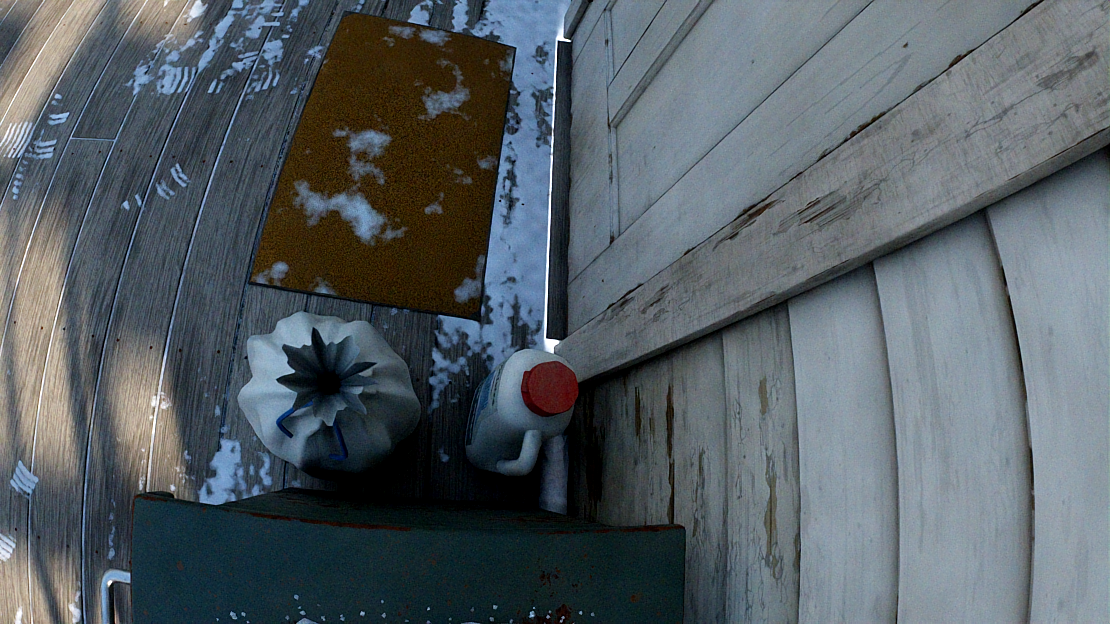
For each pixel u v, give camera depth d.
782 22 0.484
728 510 0.489
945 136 0.271
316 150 0.967
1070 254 0.203
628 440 0.739
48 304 0.698
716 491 0.524
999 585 0.218
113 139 0.818
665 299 0.631
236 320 0.841
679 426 0.603
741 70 0.560
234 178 0.901
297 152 0.953
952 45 0.274
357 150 0.998
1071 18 0.165
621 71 0.912
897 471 0.311
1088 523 0.170
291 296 0.889
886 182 0.322
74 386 0.691
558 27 1.301
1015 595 0.206
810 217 0.400
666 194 0.699
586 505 0.843
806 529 0.385
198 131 0.893
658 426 0.660
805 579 0.373
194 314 0.814
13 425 0.617
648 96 0.812
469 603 0.335
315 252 0.916
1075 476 0.185
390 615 0.314
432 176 1.041
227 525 0.292
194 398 0.779
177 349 0.788
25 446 0.620
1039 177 0.215
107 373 0.724
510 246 1.068
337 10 1.083
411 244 0.987
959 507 0.259
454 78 1.126
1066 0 0.164
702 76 0.648
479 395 0.873
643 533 0.393
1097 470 0.172
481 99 1.135
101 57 0.834
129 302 0.769
